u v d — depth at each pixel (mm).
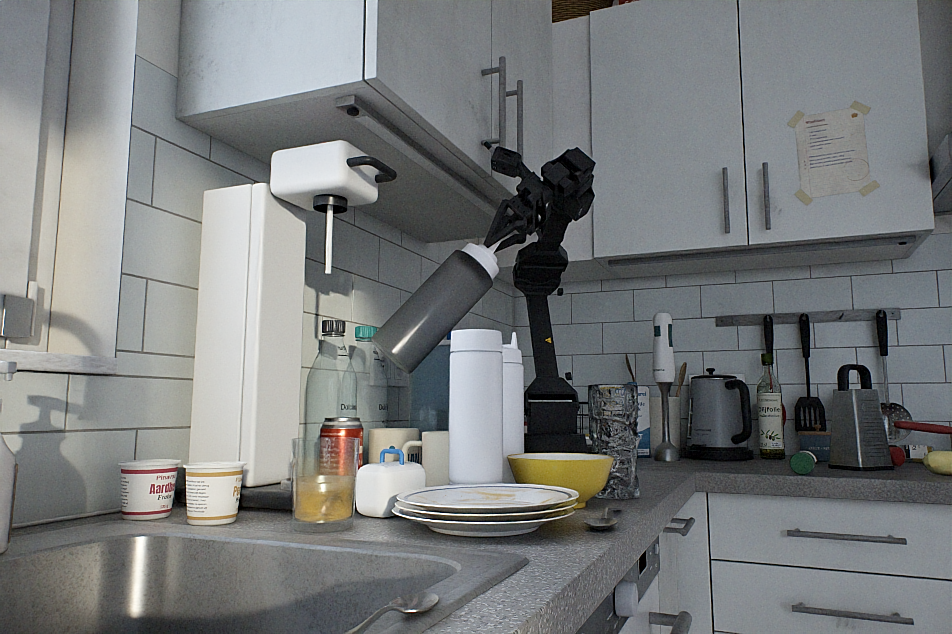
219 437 925
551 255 1359
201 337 958
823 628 1354
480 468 860
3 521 601
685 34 1856
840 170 1667
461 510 673
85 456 833
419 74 976
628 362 2018
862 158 1653
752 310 2016
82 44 974
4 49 871
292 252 997
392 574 605
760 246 1746
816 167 1689
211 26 980
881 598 1324
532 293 1430
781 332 1980
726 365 2025
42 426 786
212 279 963
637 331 2136
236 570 668
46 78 941
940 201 1744
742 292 2033
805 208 1689
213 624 666
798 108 1723
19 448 761
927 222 1588
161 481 813
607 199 1883
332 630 617
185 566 692
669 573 1293
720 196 1769
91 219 925
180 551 698
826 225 1667
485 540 678
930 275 1858
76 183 944
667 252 1817
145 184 933
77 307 915
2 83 866
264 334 933
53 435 797
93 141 941
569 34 2008
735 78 1791
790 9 1760
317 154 921
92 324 900
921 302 1858
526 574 539
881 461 1501
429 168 1148
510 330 2265
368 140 1062
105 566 680
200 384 948
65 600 641
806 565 1378
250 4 956
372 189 967
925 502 1275
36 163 901
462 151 1109
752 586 1410
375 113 955
